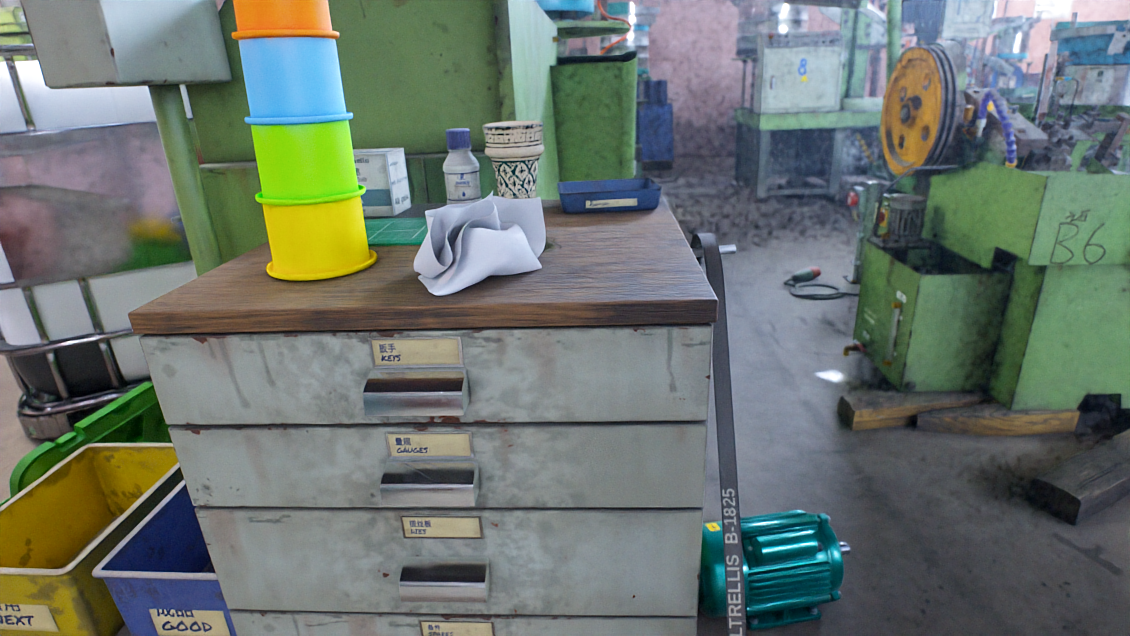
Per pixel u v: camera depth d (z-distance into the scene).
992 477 1.609
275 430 0.536
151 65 0.913
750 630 1.203
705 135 7.796
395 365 0.504
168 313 0.499
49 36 0.832
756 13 5.006
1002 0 7.051
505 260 0.519
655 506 0.545
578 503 0.548
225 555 0.593
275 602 0.613
